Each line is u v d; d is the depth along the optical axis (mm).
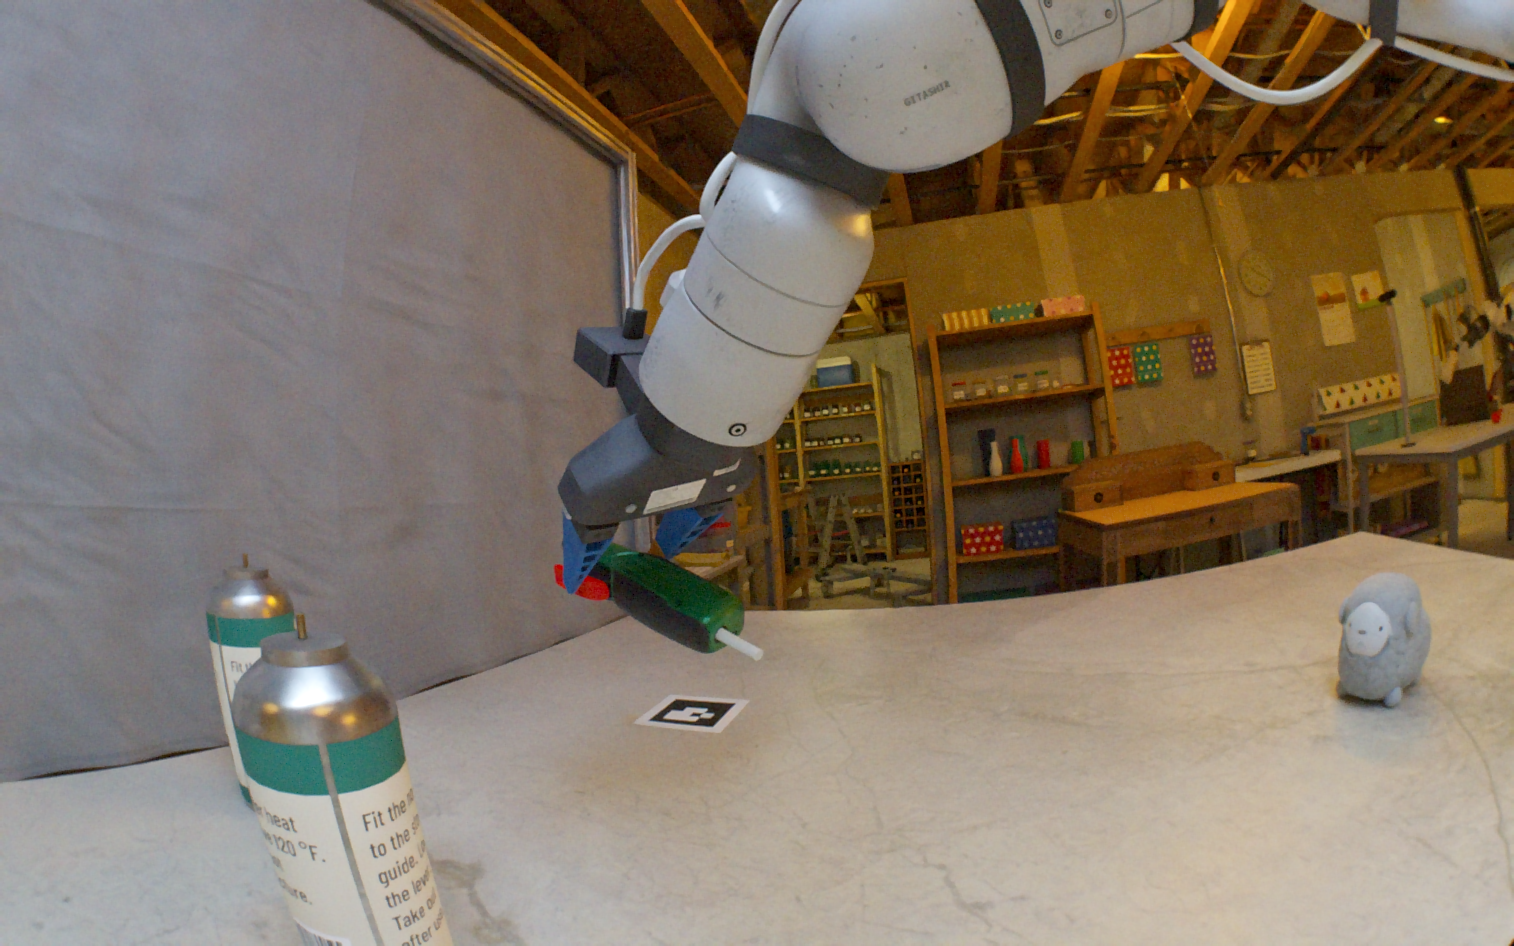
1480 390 1090
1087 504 1927
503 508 815
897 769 390
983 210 3226
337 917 141
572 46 2082
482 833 324
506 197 903
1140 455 1979
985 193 2998
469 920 226
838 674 639
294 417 546
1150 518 1515
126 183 383
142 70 385
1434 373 2248
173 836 225
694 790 396
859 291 3574
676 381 272
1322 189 2329
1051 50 174
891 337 6400
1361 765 156
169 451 413
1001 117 186
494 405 830
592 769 437
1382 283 2093
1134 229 2888
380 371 652
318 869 145
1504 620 146
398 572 630
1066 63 178
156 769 302
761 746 469
